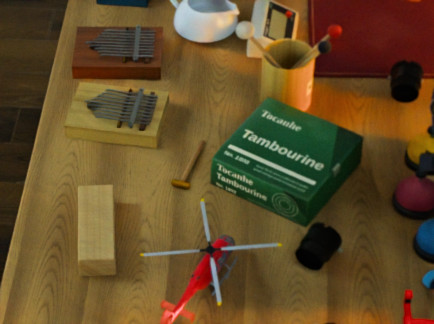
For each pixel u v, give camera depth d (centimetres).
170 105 249.7
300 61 240.7
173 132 244.0
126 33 260.3
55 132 246.5
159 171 236.6
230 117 245.8
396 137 238.4
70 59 262.3
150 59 255.1
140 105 244.0
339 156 226.1
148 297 214.9
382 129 240.2
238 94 250.5
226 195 230.8
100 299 215.4
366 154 235.7
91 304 214.7
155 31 261.5
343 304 210.9
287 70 236.3
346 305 210.8
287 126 232.7
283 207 223.9
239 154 228.3
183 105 249.4
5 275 220.9
